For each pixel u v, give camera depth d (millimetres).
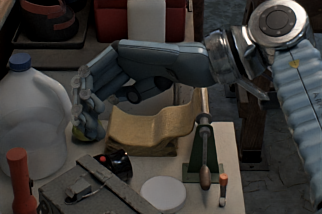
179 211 1176
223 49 643
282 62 612
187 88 1480
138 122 1377
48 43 1524
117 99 750
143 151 1312
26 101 1180
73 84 701
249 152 2554
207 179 1164
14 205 1145
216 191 1222
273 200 2393
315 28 2427
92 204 881
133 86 734
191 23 1645
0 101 1189
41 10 1515
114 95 750
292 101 583
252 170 2544
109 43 1556
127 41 683
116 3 1497
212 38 655
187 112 1349
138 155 1318
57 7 1537
